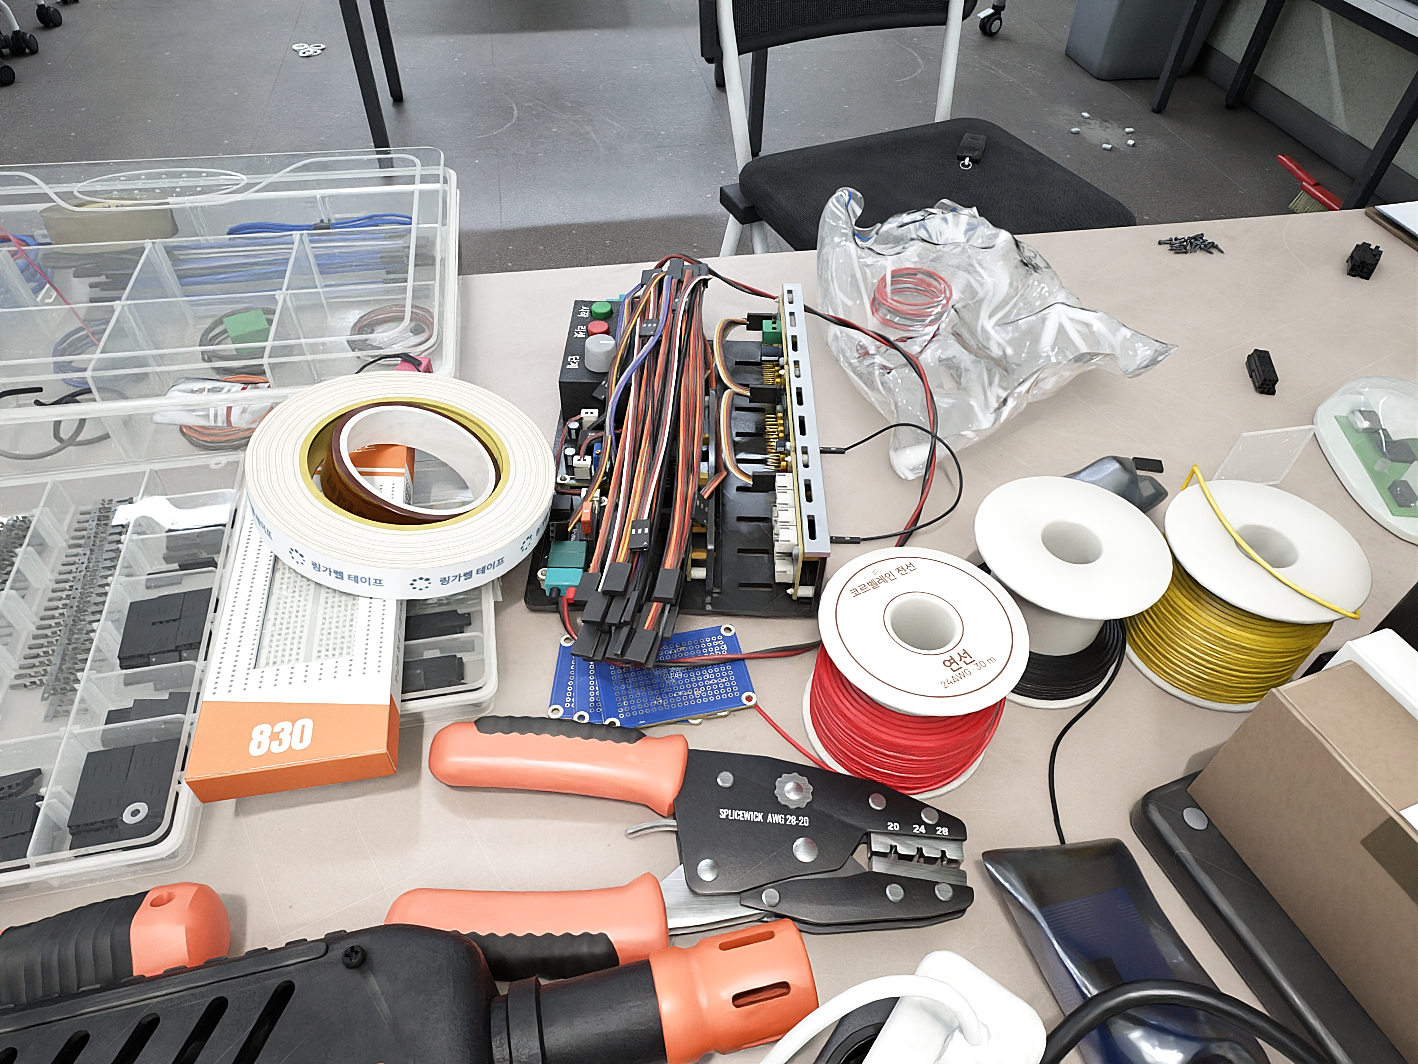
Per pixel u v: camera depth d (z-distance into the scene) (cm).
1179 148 241.6
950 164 126.0
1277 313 56.4
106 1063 22.2
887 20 133.6
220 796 30.2
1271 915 29.3
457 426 40.0
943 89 139.6
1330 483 45.8
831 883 29.9
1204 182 228.2
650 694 35.7
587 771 31.8
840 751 33.5
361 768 30.5
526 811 32.7
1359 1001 27.5
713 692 35.8
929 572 33.1
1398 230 63.5
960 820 31.7
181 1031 22.7
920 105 257.3
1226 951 29.6
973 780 34.0
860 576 32.9
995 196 119.8
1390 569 41.9
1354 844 26.2
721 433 41.8
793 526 37.6
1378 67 222.0
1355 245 62.5
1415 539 42.8
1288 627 33.7
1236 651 34.2
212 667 32.2
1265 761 28.5
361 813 32.5
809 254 60.0
